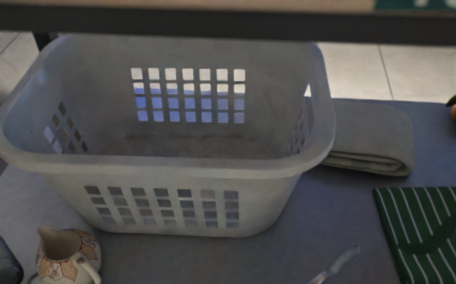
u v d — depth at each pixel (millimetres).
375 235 728
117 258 709
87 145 844
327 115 600
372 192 793
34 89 692
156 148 895
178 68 834
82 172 552
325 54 1708
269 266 690
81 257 613
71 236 685
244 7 200
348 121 873
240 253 709
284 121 830
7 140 580
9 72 1674
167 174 544
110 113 884
